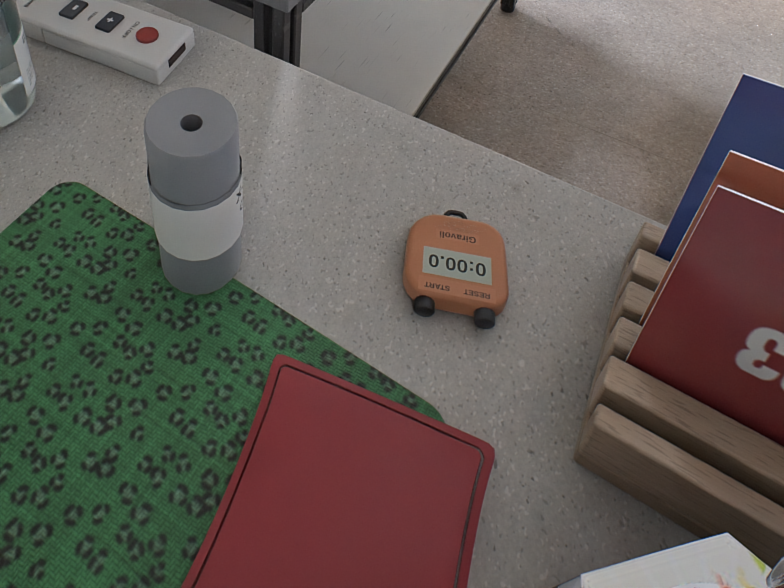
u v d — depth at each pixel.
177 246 0.421
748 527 0.345
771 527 0.337
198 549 0.357
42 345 0.427
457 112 1.659
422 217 0.499
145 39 0.594
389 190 0.516
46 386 0.410
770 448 0.360
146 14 0.623
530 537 0.365
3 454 0.385
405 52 1.467
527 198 0.514
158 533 0.361
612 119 1.655
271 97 0.581
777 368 0.352
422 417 0.391
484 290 0.441
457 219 0.479
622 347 0.394
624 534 0.368
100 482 0.376
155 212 0.417
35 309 0.443
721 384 0.370
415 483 0.363
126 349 0.426
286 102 0.577
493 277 0.448
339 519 0.349
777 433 0.366
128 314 0.442
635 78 1.757
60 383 0.412
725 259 0.342
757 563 0.317
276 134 0.552
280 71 0.604
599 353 0.433
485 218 0.500
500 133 1.614
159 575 0.349
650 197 1.497
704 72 1.779
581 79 1.750
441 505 0.357
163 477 0.378
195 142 0.382
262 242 0.482
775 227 0.324
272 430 0.380
